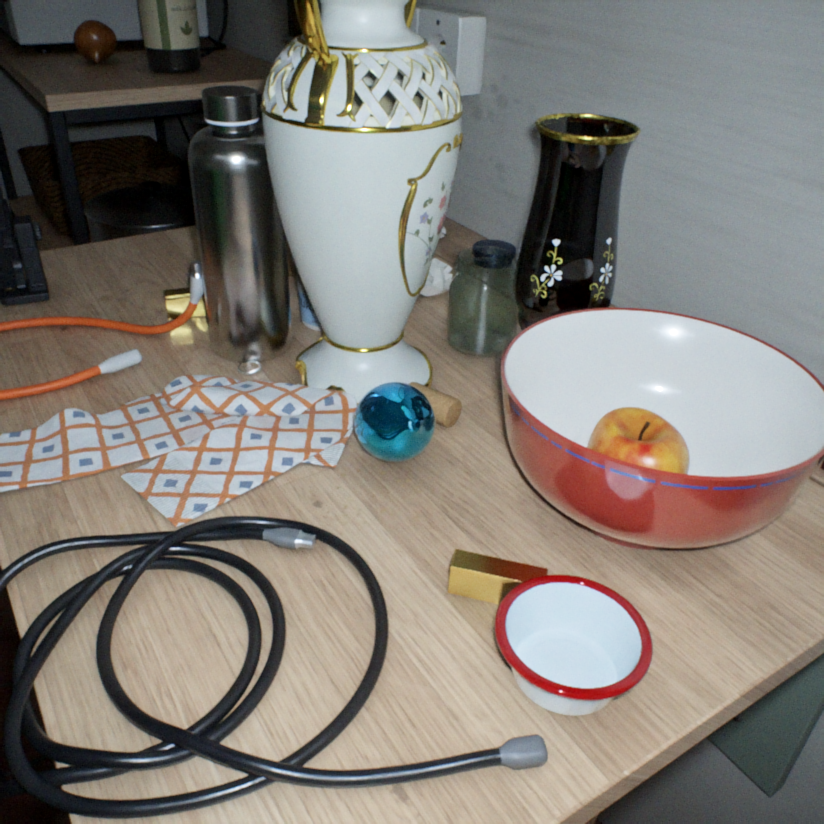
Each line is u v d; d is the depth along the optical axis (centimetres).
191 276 66.5
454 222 99.0
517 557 48.0
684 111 66.9
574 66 76.0
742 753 78.8
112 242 89.4
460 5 87.8
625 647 40.3
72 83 110.2
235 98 56.6
